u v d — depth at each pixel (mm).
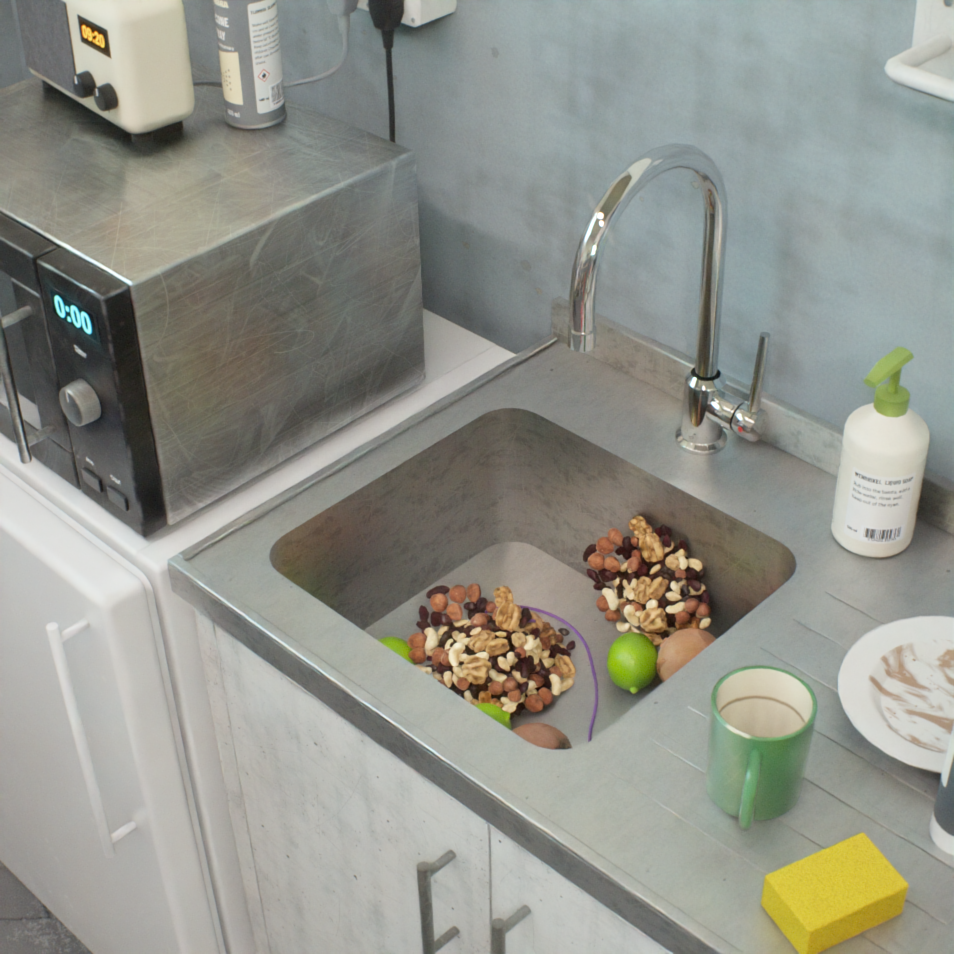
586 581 1763
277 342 1606
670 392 1732
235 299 1540
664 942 1204
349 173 1598
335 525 1614
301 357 1640
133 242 1499
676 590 1623
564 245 1771
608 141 1651
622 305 1748
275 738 1585
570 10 1605
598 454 1672
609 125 1640
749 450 1653
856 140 1429
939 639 1396
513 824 1285
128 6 1579
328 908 1689
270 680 1532
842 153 1446
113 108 1636
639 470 1637
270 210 1540
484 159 1800
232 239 1506
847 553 1519
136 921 1944
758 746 1206
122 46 1590
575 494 1728
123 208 1555
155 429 1536
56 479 1694
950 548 1520
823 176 1474
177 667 1652
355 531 1641
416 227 1684
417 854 1478
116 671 1599
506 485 1784
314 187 1576
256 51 1638
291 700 1519
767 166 1517
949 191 1381
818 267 1528
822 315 1552
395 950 1616
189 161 1633
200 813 1790
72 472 1641
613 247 1717
